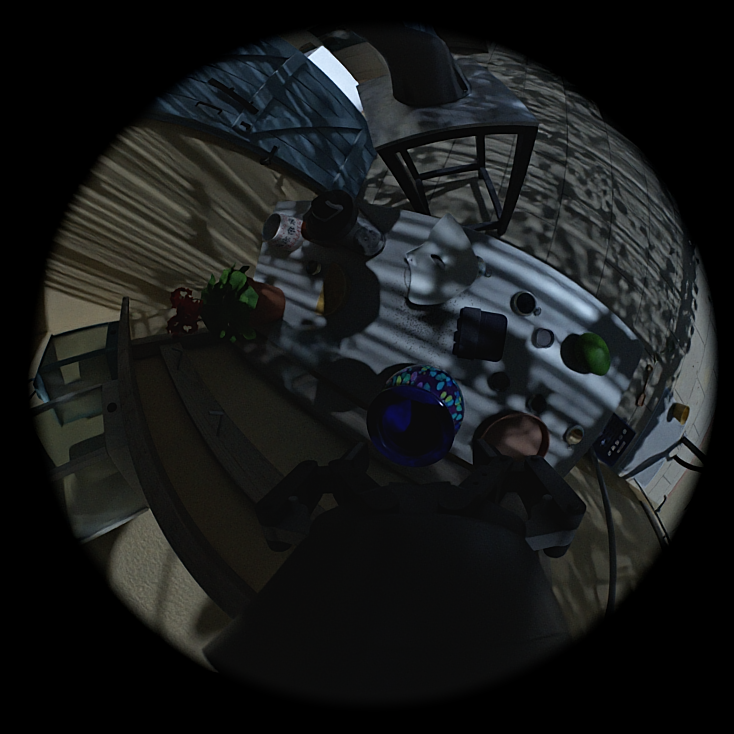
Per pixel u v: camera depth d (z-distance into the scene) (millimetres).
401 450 279
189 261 612
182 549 53
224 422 305
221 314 395
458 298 371
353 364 508
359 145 864
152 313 527
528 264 292
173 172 291
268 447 342
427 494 78
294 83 276
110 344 151
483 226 839
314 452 379
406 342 438
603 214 493
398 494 81
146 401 257
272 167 651
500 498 84
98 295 261
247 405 411
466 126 233
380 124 305
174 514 69
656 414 474
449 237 334
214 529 166
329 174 904
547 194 671
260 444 339
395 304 430
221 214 617
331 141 727
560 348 295
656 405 479
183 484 192
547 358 312
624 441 607
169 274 552
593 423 271
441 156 888
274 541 61
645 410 552
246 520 204
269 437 364
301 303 543
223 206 599
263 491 233
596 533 252
